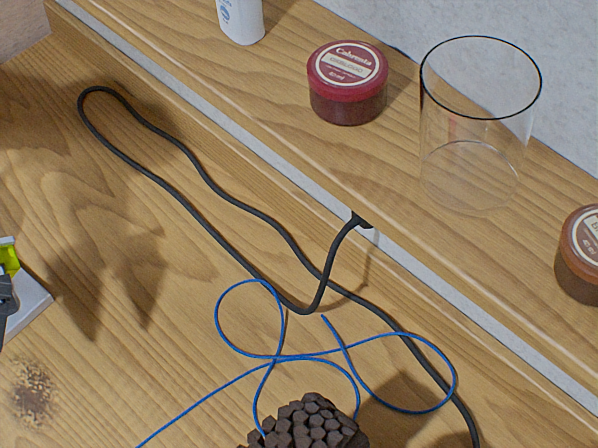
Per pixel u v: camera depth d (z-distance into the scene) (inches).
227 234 40.16
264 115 25.90
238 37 27.63
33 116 45.82
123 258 39.69
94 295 38.53
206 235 40.20
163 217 41.00
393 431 33.72
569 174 23.83
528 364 32.53
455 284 22.59
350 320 36.98
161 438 34.12
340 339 36.45
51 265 39.68
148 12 29.31
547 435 33.06
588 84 21.98
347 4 28.00
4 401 35.43
